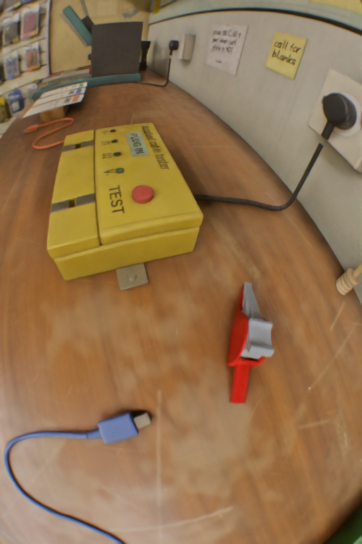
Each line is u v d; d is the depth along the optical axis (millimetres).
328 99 128
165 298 170
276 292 189
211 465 107
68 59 658
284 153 278
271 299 184
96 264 158
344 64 117
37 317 140
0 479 56
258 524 75
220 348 155
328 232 239
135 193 154
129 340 148
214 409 130
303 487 93
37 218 190
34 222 187
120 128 224
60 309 148
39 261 166
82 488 81
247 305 155
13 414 95
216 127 371
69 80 476
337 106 123
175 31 449
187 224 160
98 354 138
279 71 215
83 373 128
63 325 142
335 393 141
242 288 179
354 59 100
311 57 153
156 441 112
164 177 177
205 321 165
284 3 118
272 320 173
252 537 67
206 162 284
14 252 164
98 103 397
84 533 55
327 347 165
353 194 186
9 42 336
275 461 109
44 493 67
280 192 280
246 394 126
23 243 172
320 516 69
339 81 119
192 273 185
